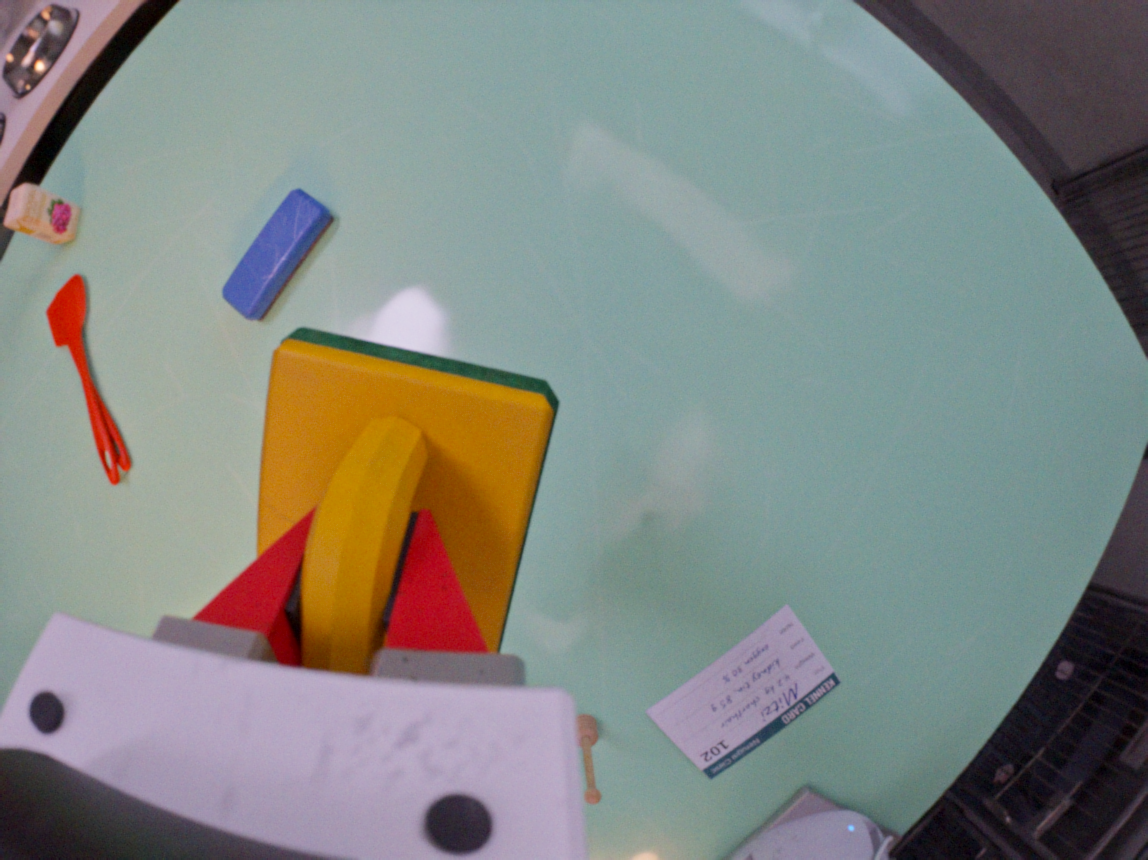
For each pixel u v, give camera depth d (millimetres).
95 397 392
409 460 105
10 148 346
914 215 440
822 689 437
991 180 446
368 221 417
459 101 419
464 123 420
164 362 408
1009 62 1130
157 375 407
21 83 319
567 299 425
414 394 118
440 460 122
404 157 417
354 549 83
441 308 421
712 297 431
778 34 433
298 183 413
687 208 429
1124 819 495
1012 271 447
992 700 452
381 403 117
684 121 429
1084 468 455
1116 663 1216
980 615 448
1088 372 454
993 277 445
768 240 433
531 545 426
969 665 449
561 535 427
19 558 395
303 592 83
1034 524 451
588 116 425
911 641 444
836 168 436
